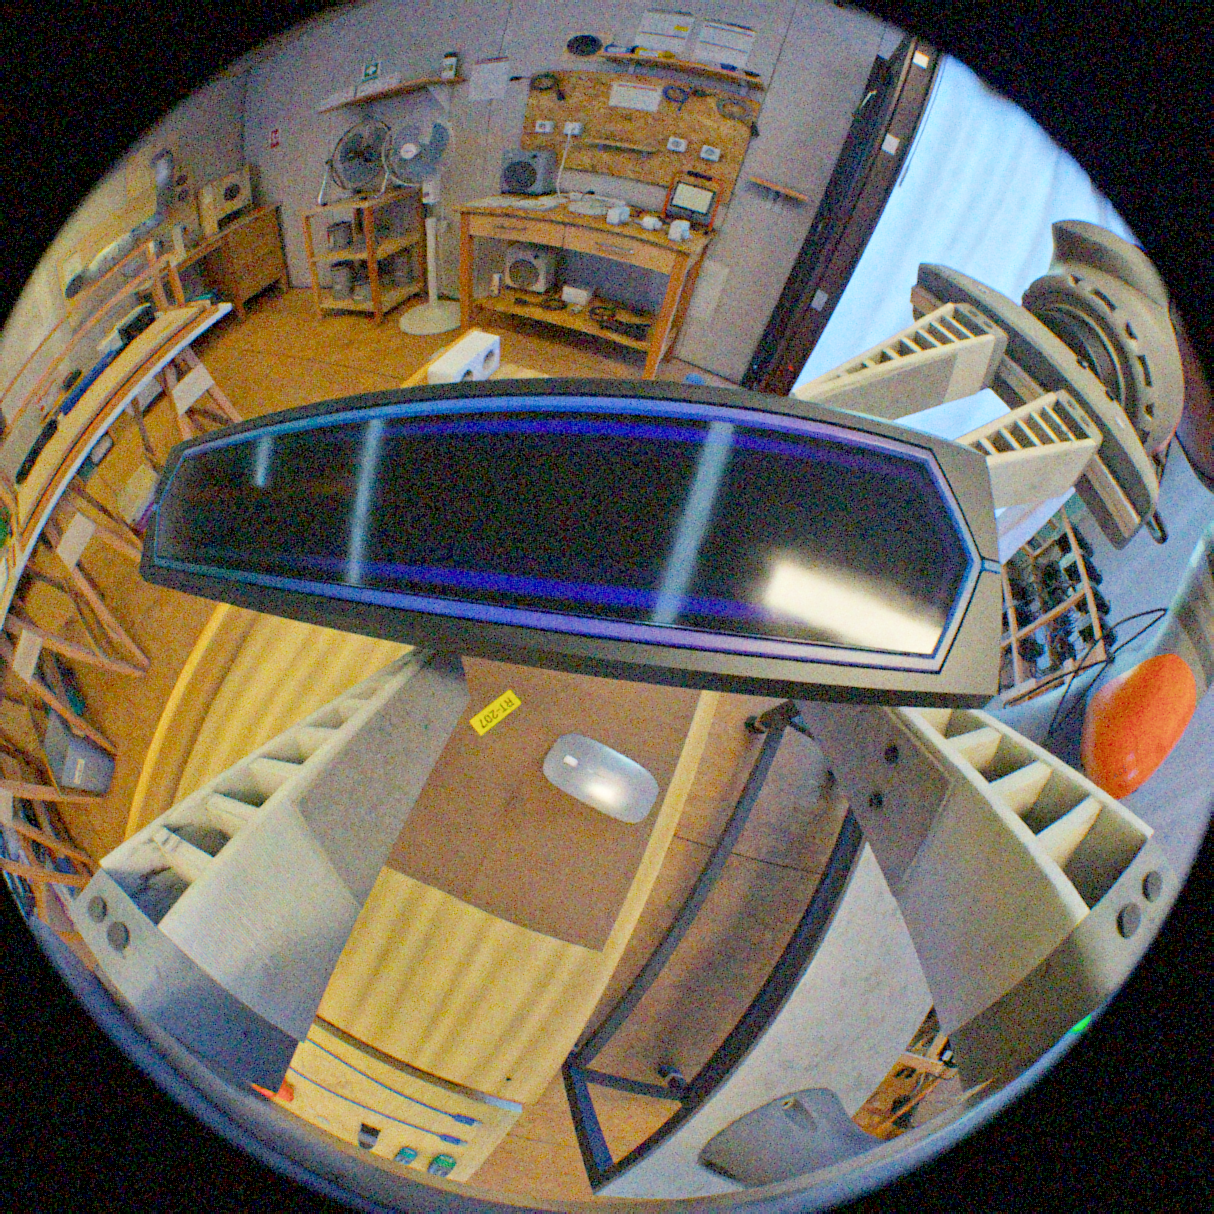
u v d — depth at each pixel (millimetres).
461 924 327
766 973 897
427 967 297
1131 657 186
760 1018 359
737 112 779
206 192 858
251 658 400
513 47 585
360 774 58
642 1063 725
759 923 977
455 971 301
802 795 1171
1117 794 152
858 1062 273
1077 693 302
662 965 745
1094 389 54
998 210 456
